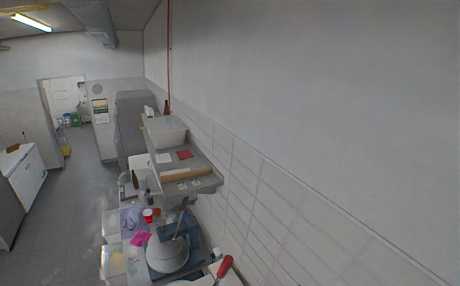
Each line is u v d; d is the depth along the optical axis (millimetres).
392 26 222
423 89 203
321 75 375
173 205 1297
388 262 264
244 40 596
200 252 1243
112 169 3660
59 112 5550
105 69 3184
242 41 607
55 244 1811
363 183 320
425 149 211
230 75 715
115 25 2631
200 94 1022
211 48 820
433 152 200
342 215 369
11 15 1086
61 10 1465
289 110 480
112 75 3301
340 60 327
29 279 1272
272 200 599
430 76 189
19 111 2517
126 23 2567
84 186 3020
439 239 183
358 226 332
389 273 259
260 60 546
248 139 676
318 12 341
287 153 511
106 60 3128
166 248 1115
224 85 770
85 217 2362
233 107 734
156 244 1134
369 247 306
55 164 3250
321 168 414
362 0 252
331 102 366
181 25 1156
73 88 5551
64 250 1775
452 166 173
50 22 1797
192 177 926
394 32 222
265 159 602
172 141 1209
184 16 1082
